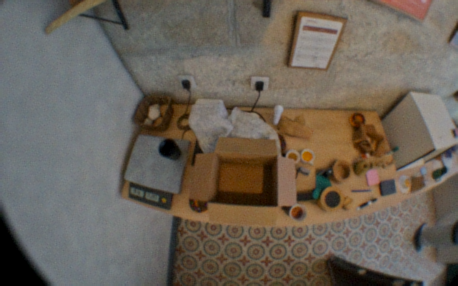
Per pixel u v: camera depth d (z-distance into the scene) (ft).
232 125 2.423
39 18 0.551
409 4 1.056
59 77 1.009
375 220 3.562
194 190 1.680
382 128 2.578
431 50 1.456
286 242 3.569
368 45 1.698
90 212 1.216
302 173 2.189
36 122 0.691
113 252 1.300
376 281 1.117
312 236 3.610
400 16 1.267
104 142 1.783
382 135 2.294
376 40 1.616
